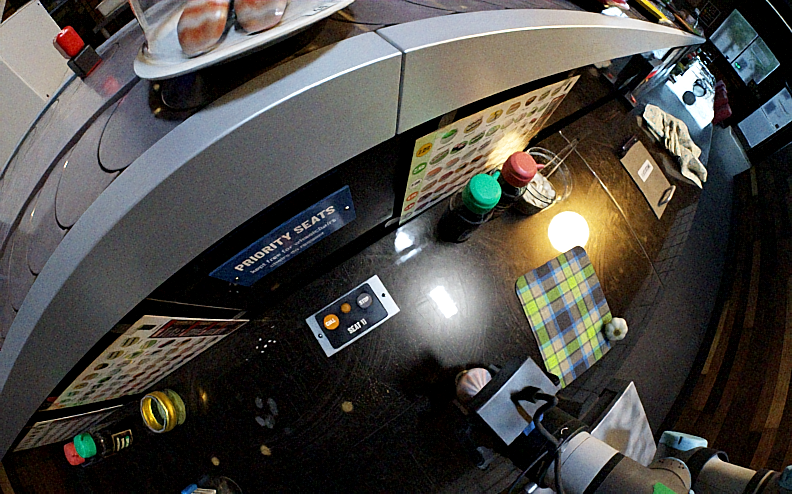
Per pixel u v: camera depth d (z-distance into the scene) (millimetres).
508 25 126
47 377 78
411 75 126
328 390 352
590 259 432
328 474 310
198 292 216
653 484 73
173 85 105
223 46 87
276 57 103
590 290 412
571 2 178
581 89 373
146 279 120
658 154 553
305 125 116
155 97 103
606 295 413
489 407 170
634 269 432
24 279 63
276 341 368
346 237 355
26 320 53
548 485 141
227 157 101
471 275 413
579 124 539
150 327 180
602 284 419
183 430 304
